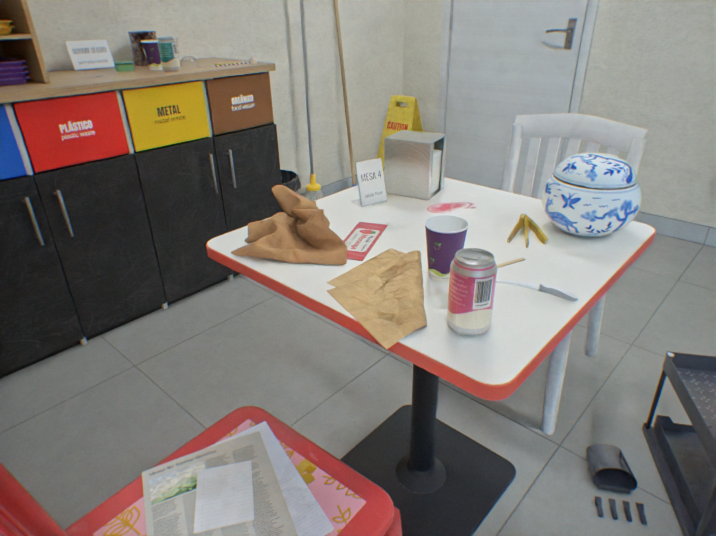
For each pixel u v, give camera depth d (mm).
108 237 1924
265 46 2730
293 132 3045
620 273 956
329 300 856
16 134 1631
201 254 2253
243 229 1130
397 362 1872
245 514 843
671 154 2684
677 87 2567
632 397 1695
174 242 2136
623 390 1726
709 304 2198
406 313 787
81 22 2067
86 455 1512
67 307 1888
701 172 2622
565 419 1610
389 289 869
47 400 1724
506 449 1506
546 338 752
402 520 1284
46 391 1764
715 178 2592
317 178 3306
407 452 1475
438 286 893
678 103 2587
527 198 1280
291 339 2009
